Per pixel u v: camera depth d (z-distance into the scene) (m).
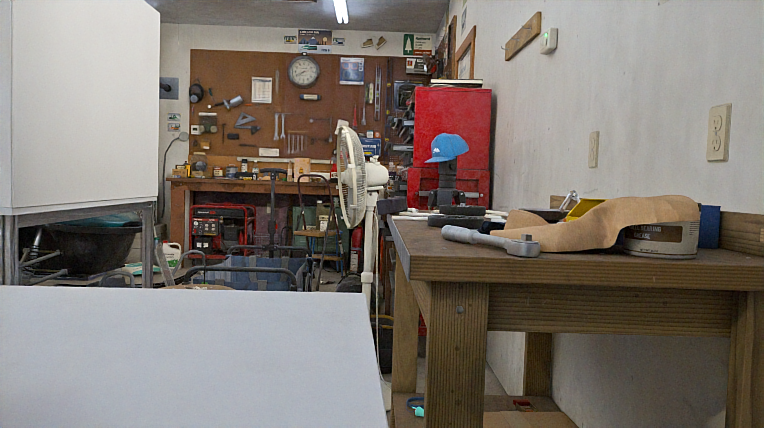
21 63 1.898
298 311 0.757
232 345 0.597
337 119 6.841
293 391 0.475
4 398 0.441
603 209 0.960
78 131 2.283
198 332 0.641
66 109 2.188
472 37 4.058
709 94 1.188
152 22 3.011
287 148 6.826
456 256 0.855
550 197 2.149
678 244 0.903
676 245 0.903
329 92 6.798
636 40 1.531
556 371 2.088
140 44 2.865
